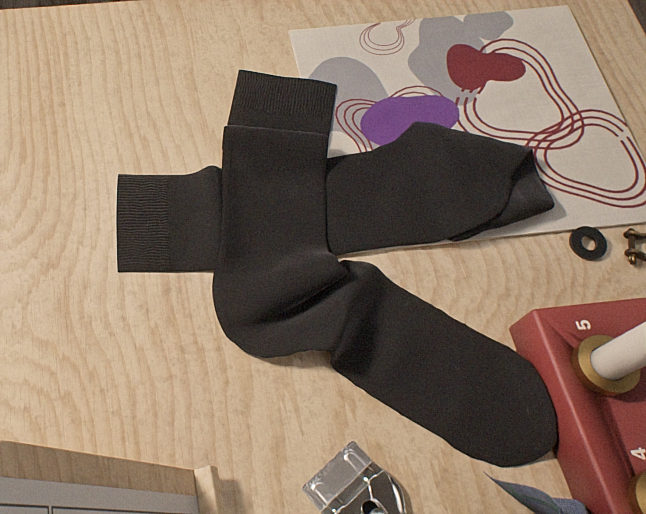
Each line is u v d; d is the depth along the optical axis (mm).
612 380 456
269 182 549
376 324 506
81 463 355
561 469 470
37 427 468
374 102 588
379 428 477
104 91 586
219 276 511
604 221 549
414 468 467
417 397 485
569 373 462
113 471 376
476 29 626
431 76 602
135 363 489
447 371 493
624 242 545
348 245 529
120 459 385
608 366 445
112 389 481
